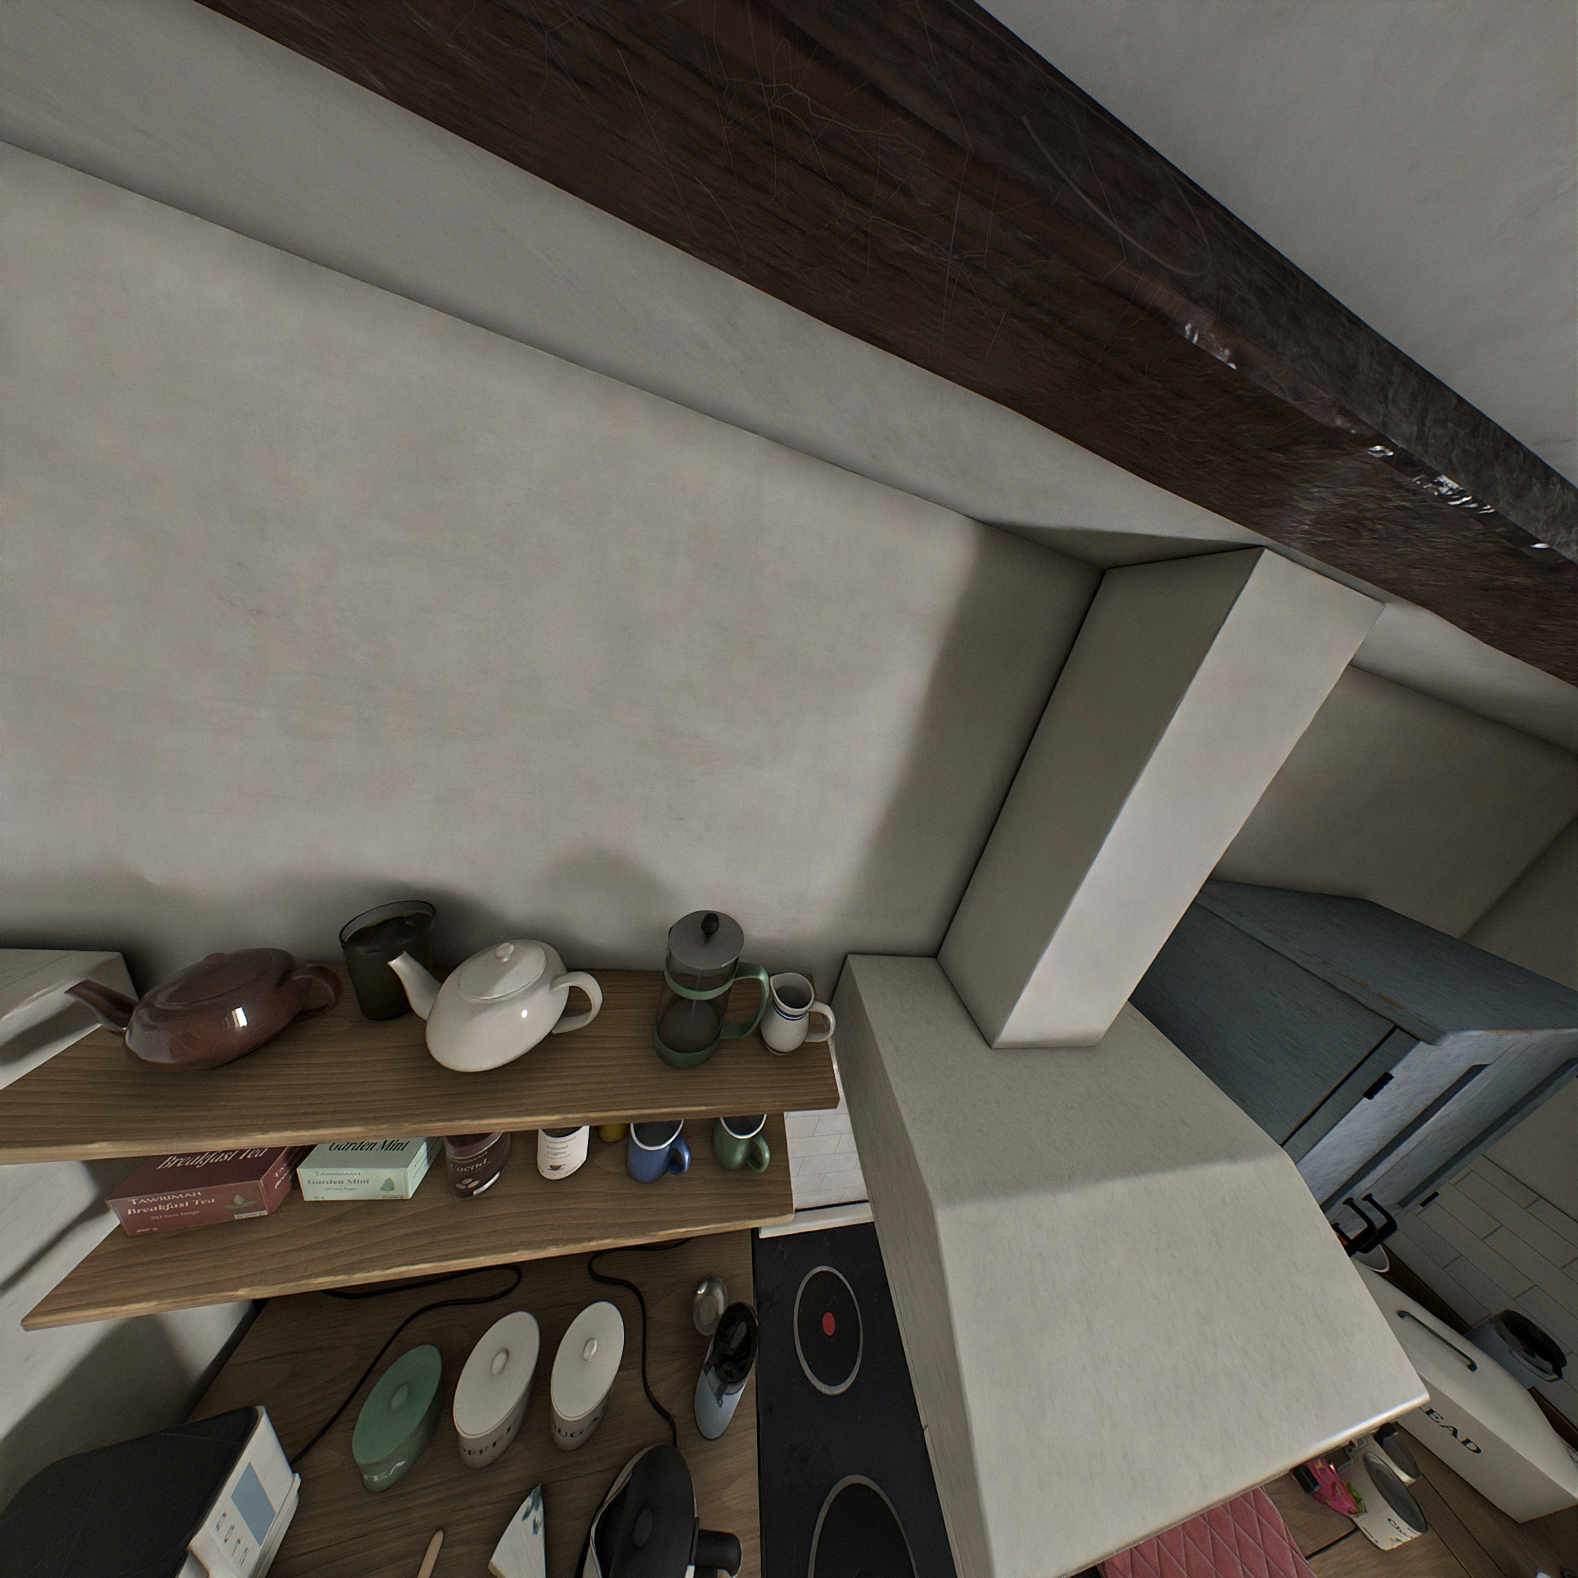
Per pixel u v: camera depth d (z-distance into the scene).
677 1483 0.541
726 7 0.113
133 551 0.361
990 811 0.657
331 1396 0.641
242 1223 0.479
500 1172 0.565
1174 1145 0.515
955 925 0.704
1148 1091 0.583
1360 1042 0.554
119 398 0.328
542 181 0.207
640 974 0.625
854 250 0.167
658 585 0.450
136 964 0.487
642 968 0.635
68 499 0.342
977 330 0.189
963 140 0.130
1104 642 0.518
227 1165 0.470
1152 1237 0.436
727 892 0.615
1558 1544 0.795
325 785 0.457
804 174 0.144
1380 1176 0.702
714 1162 0.640
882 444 0.374
